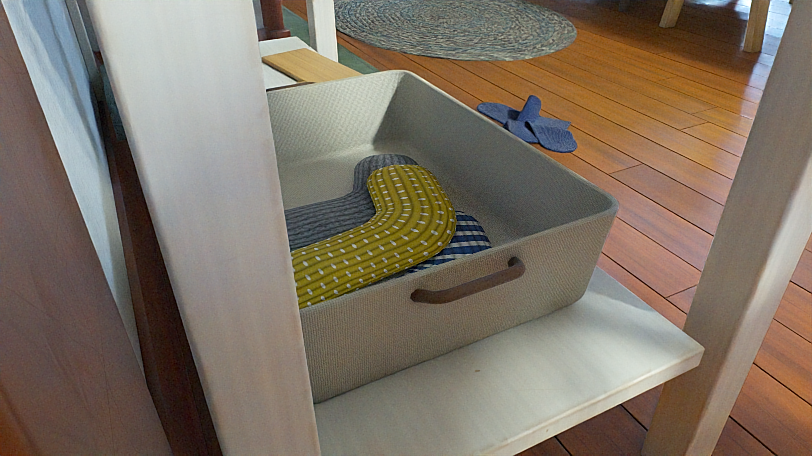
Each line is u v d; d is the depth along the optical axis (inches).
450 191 22.67
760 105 13.67
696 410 18.03
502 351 15.77
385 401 14.42
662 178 38.15
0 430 2.16
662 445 19.86
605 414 22.55
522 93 51.47
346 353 13.58
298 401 9.40
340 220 20.07
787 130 13.26
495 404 14.29
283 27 46.64
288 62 36.15
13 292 2.67
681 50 61.20
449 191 22.67
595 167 39.69
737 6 76.81
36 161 4.19
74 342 3.68
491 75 55.58
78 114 18.61
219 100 6.44
